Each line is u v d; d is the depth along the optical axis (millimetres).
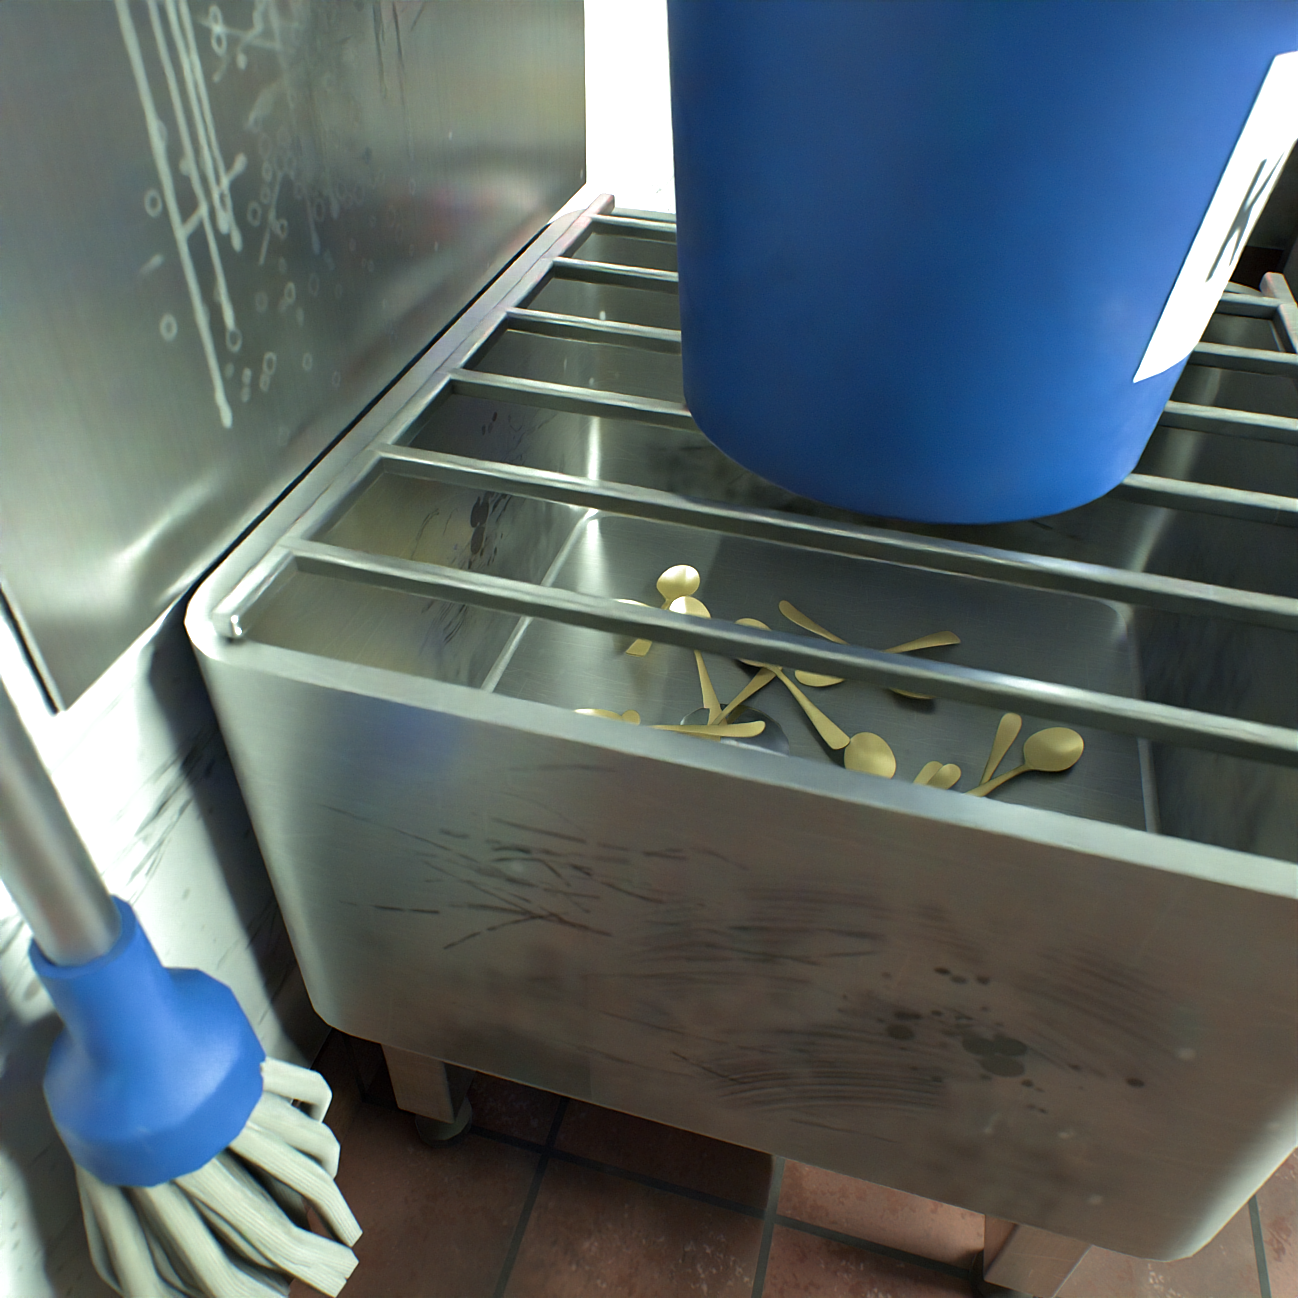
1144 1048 402
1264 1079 395
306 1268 450
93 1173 378
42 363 340
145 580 409
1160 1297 664
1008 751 735
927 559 453
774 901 406
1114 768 726
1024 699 384
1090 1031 404
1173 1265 678
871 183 368
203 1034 377
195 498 429
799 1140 517
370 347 543
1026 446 430
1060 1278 599
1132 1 316
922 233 372
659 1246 679
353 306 519
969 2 321
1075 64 328
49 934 320
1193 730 373
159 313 388
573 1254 674
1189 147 353
